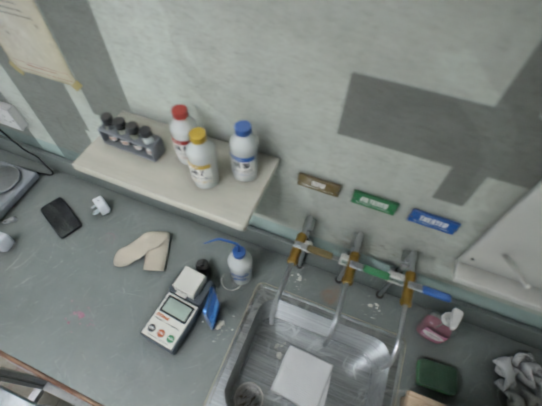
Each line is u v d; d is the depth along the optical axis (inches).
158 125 33.20
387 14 18.43
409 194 28.27
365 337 39.85
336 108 24.50
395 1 17.80
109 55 29.26
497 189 24.45
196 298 38.78
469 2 16.61
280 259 44.18
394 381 36.11
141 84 30.57
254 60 24.03
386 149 25.60
